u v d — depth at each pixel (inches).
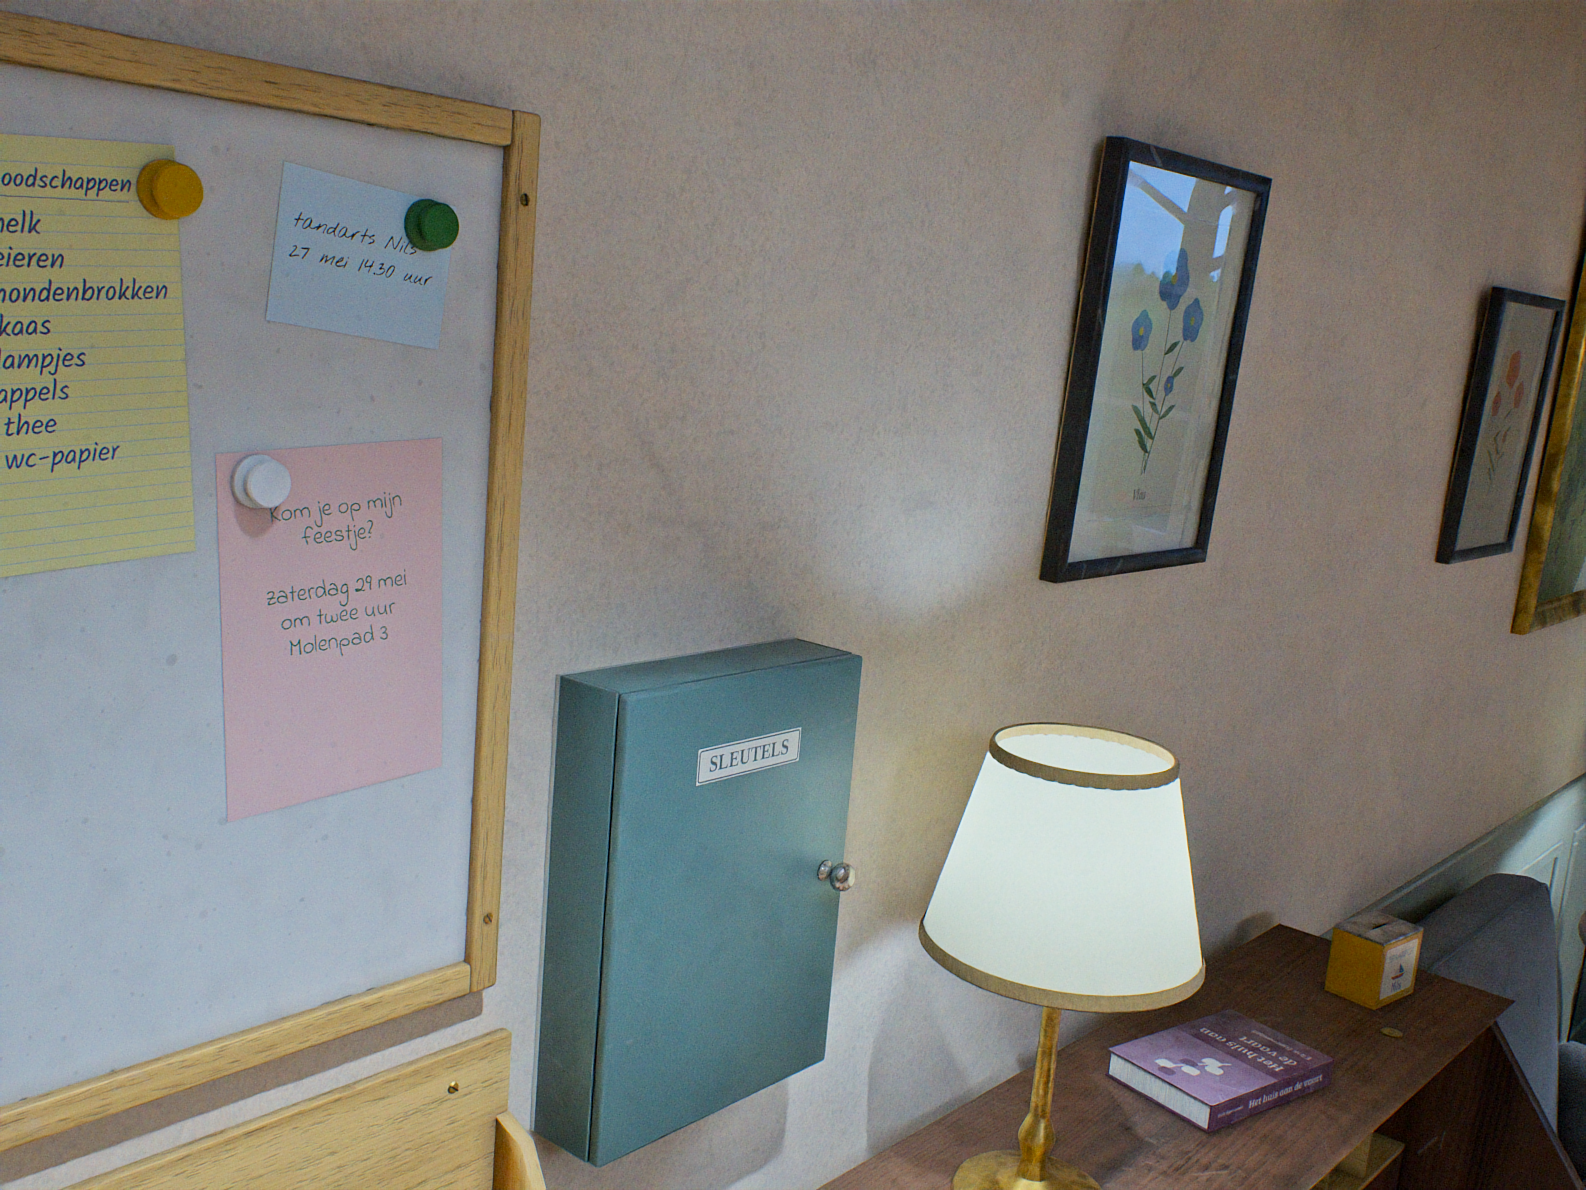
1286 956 79.23
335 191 34.26
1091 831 48.45
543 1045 44.12
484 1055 42.38
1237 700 77.06
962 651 57.50
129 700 32.84
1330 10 70.80
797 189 46.17
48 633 31.28
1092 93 57.22
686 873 43.58
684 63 41.90
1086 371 58.41
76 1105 33.24
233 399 33.37
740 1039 46.85
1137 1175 57.27
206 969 35.43
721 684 43.24
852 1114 57.62
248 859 35.73
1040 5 53.75
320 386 34.89
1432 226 85.12
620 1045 42.81
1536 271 100.21
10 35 28.39
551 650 42.16
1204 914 78.83
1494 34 86.87
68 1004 33.06
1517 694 115.07
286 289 33.81
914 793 56.82
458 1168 42.43
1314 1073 64.67
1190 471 67.26
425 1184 41.62
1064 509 59.52
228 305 32.89
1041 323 57.47
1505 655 110.85
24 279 29.67
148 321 31.63
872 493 51.63
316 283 34.33
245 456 33.79
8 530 30.30
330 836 37.32
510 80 37.76
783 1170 54.93
